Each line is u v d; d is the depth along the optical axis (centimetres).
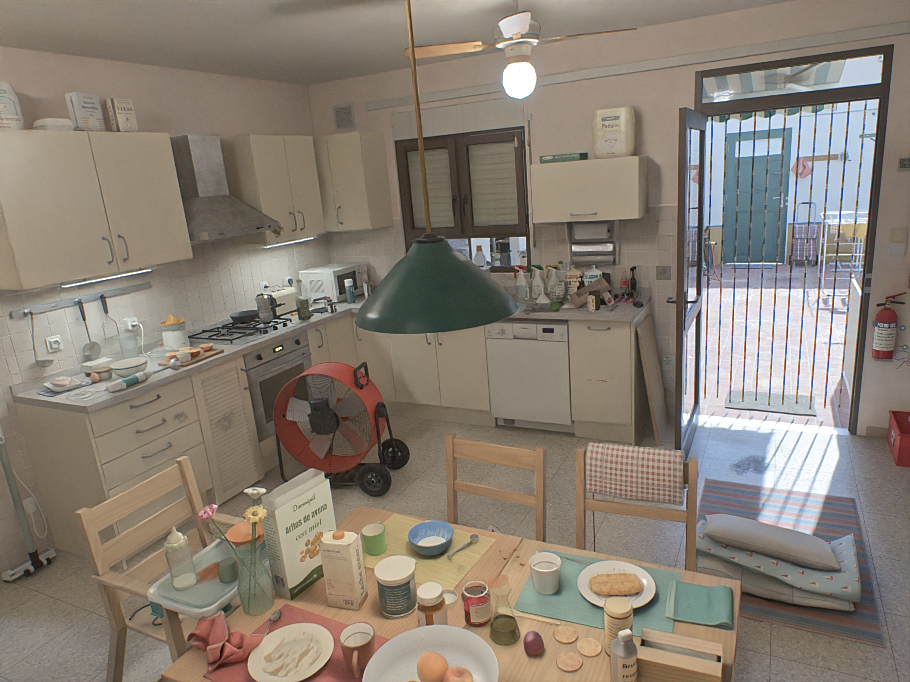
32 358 329.2
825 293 781.6
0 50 309.2
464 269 123.6
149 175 348.4
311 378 379.3
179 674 144.6
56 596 302.1
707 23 373.8
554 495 356.8
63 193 307.1
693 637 143.0
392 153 491.8
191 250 375.9
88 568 323.1
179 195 366.5
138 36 312.5
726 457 384.5
